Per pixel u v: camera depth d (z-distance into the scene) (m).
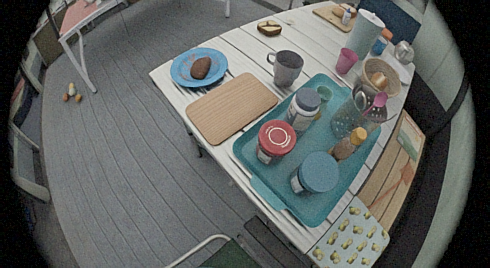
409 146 0.819
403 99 0.595
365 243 0.604
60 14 1.258
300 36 0.699
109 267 0.820
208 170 1.169
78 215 0.945
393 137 0.845
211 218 1.044
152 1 2.238
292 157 0.467
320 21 0.781
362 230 0.631
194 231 1.004
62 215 0.911
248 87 0.550
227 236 0.614
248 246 0.841
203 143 0.480
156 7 2.115
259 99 0.533
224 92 0.539
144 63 1.569
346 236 0.623
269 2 2.175
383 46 0.657
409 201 1.057
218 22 1.872
